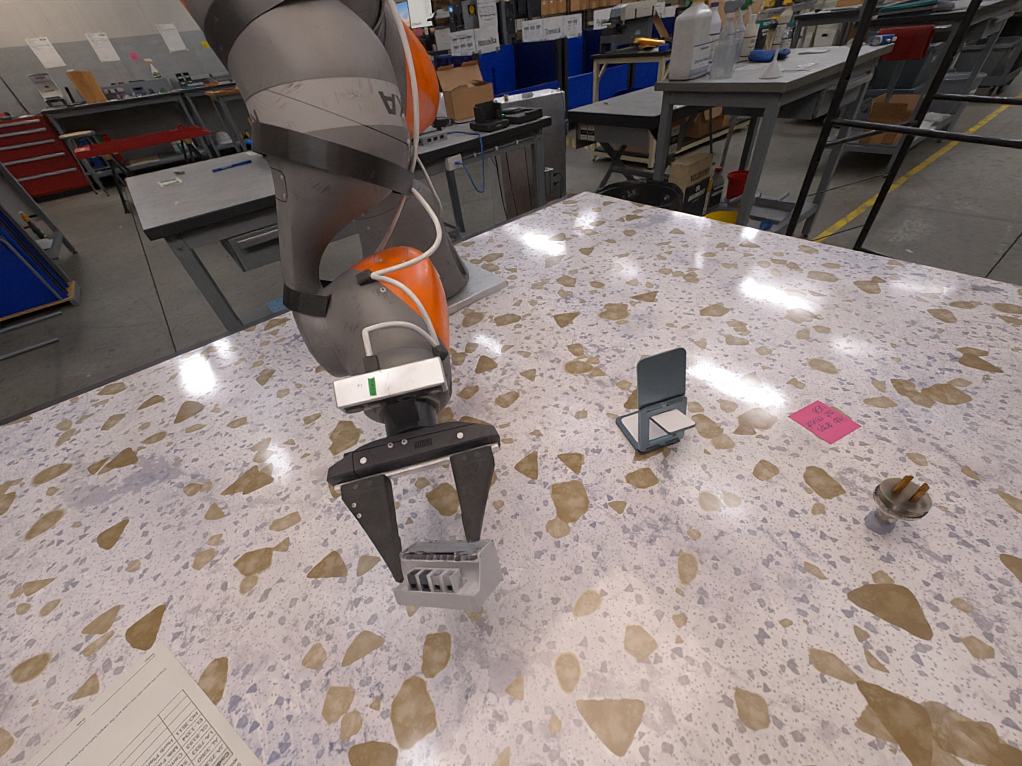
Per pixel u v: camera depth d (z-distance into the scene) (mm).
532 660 387
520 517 499
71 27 5355
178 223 1160
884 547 431
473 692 374
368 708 373
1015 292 726
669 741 336
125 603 472
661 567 438
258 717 377
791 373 635
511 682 376
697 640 386
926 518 449
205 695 394
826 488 486
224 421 690
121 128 5998
